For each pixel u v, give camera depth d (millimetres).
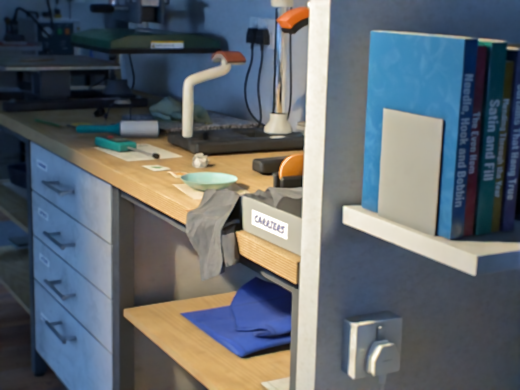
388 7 1305
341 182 1325
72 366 2548
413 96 1186
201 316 2129
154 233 2246
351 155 1325
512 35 1433
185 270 2310
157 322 2100
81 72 5359
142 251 2239
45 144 2492
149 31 2985
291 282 1479
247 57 2872
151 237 2244
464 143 1128
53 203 2580
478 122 1137
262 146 2304
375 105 1259
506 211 1187
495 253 1101
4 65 2874
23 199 3266
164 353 2328
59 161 2498
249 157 2248
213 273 1623
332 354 1381
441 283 1463
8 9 5490
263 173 2036
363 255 1373
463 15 1376
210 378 1806
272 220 1473
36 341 2859
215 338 1996
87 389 2446
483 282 1510
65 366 2607
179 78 3328
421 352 1471
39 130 2573
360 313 1392
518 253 1120
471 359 1531
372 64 1257
